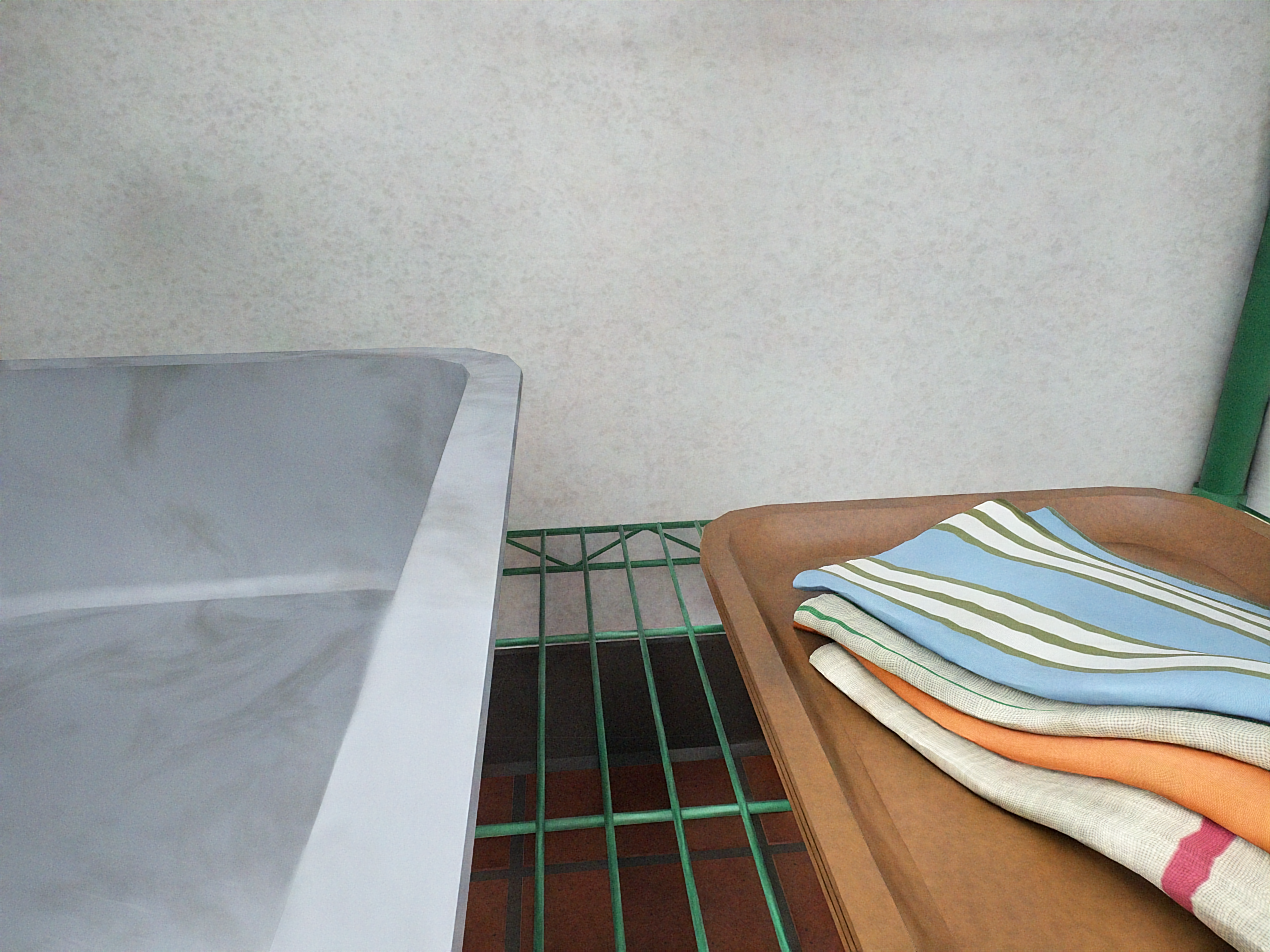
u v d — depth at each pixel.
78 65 0.446
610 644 0.599
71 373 0.431
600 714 0.364
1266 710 0.262
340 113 0.464
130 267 0.482
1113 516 0.495
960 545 0.449
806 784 0.277
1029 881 0.264
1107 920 0.252
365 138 0.470
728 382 0.540
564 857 0.547
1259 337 0.535
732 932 0.494
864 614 0.383
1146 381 0.569
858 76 0.483
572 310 0.514
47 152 0.458
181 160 0.465
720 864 0.540
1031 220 0.522
